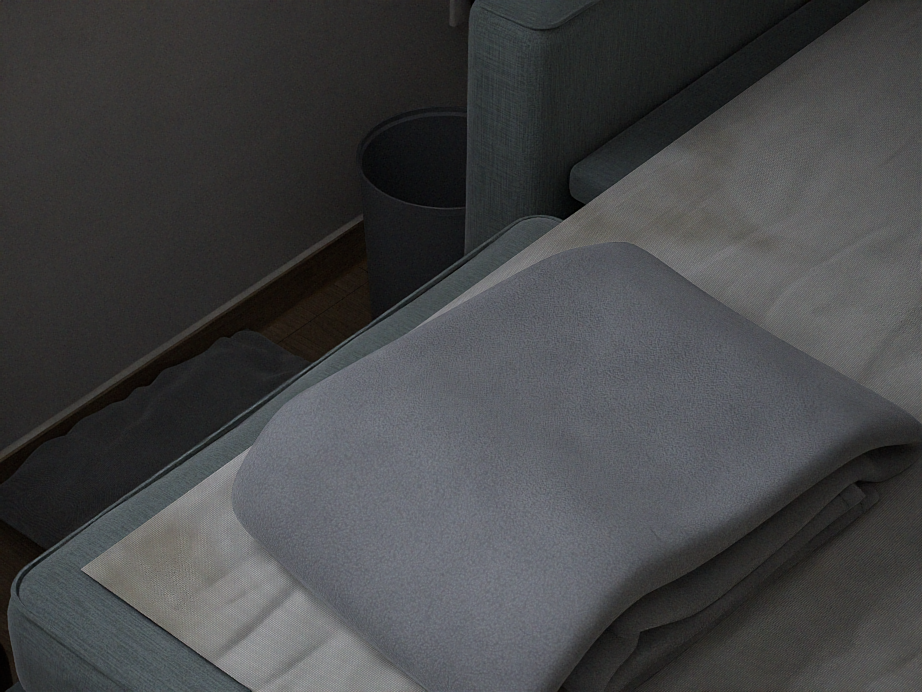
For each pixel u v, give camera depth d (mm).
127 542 1577
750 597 1524
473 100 1971
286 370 2271
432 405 1527
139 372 2338
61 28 2020
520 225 1911
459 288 1832
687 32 2064
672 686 1474
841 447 1528
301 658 1490
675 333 1627
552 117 1939
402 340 1610
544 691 1377
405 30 2466
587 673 1413
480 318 1640
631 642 1431
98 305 2246
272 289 2468
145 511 1611
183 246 2316
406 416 1514
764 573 1509
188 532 1586
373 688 1469
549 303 1657
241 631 1509
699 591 1468
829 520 1549
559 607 1390
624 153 1991
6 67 1985
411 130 2399
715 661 1493
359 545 1473
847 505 1561
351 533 1479
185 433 2166
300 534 1498
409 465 1486
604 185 1958
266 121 2335
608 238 1880
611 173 1966
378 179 2399
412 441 1496
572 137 1978
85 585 1551
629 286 1673
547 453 1499
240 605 1528
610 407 1567
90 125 2112
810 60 2118
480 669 1400
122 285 2263
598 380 1591
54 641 1529
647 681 1477
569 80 1929
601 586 1390
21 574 1570
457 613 1420
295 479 1509
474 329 1630
